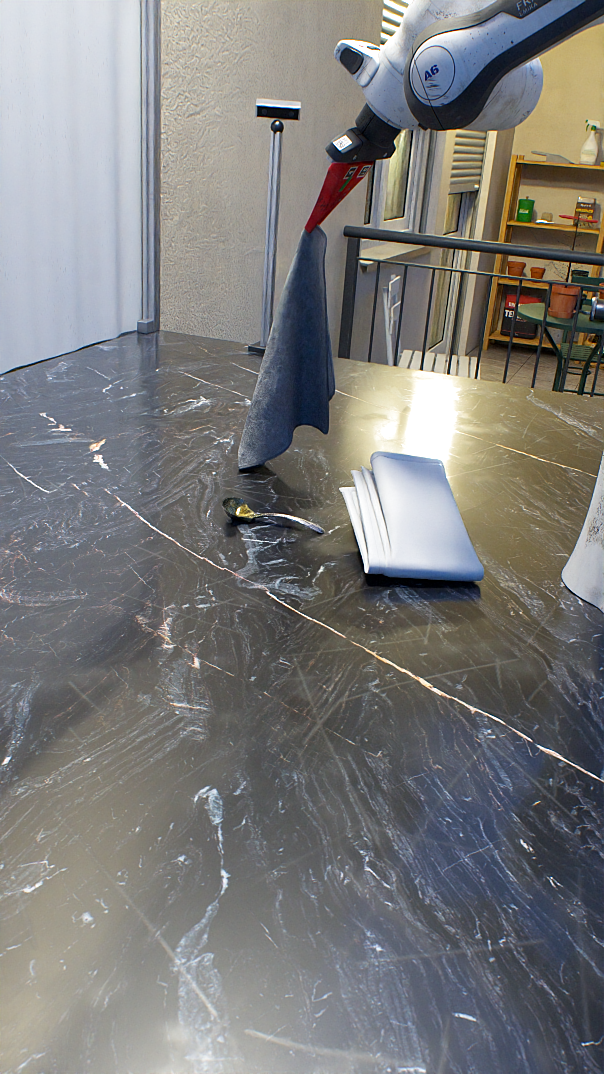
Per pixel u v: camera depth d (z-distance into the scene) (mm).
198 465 1300
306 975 527
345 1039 492
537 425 1609
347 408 1624
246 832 631
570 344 3331
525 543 1125
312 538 1094
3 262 1625
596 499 984
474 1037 498
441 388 1803
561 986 532
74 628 864
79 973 518
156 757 698
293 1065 476
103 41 1757
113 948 535
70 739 711
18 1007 495
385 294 3657
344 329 3629
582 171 6079
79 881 580
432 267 3411
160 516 1123
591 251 6238
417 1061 483
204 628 881
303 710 768
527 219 6138
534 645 896
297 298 1221
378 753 722
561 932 569
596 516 982
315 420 1321
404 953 546
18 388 1595
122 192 1945
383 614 932
